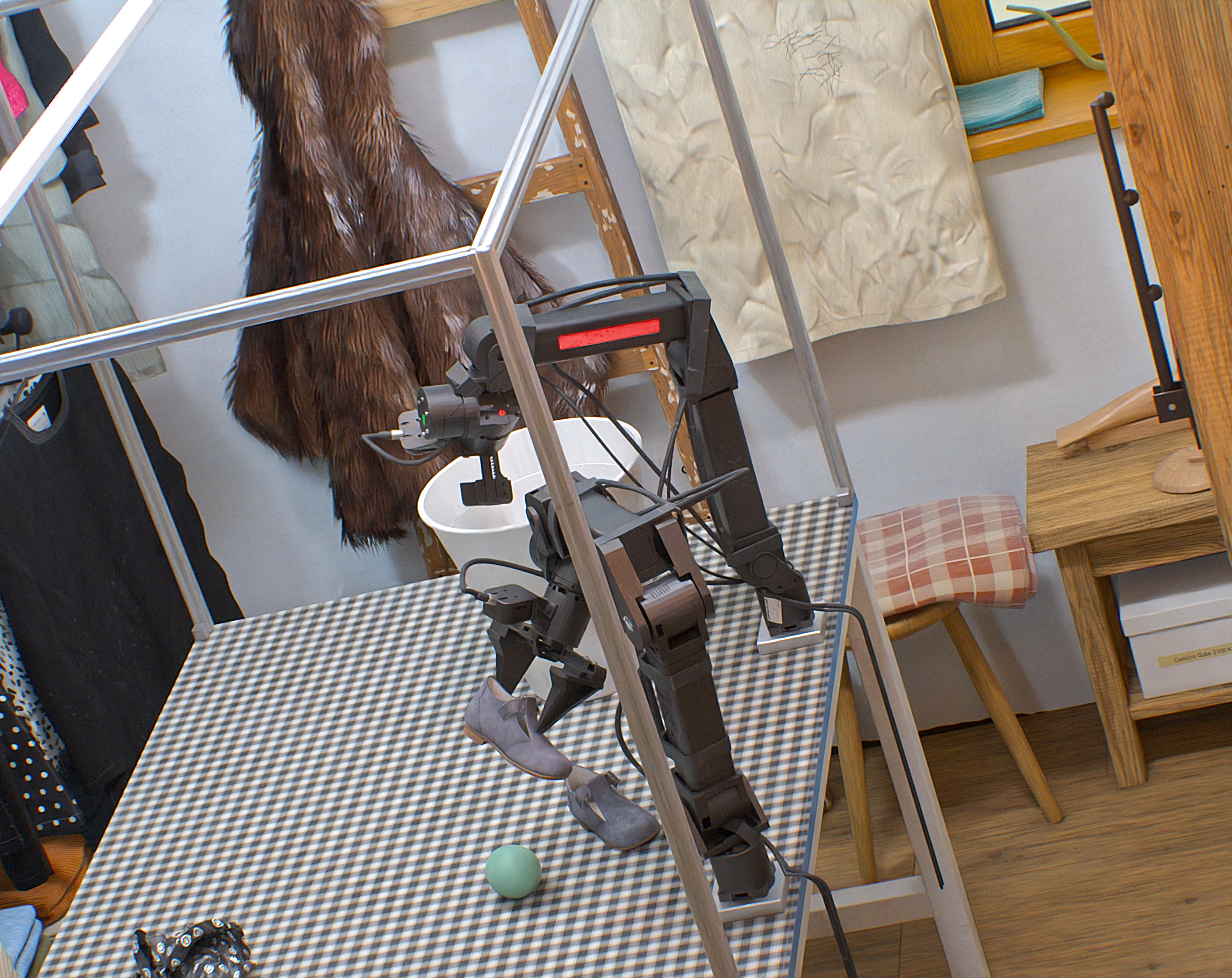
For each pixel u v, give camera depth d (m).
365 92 5.019
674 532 3.524
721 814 3.671
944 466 5.366
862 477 5.389
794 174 5.011
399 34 5.133
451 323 5.065
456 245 5.078
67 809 4.654
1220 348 2.960
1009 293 5.223
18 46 4.897
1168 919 4.930
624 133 5.169
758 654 4.224
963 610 5.477
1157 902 4.976
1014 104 5.138
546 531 3.726
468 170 5.221
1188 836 5.105
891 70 4.924
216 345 5.399
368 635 4.591
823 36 4.911
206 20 5.155
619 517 3.581
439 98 5.173
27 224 4.980
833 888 5.261
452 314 5.064
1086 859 5.129
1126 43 2.845
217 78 5.195
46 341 5.061
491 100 5.166
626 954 3.704
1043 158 5.119
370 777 4.233
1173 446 5.181
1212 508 5.015
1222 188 2.894
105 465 4.849
